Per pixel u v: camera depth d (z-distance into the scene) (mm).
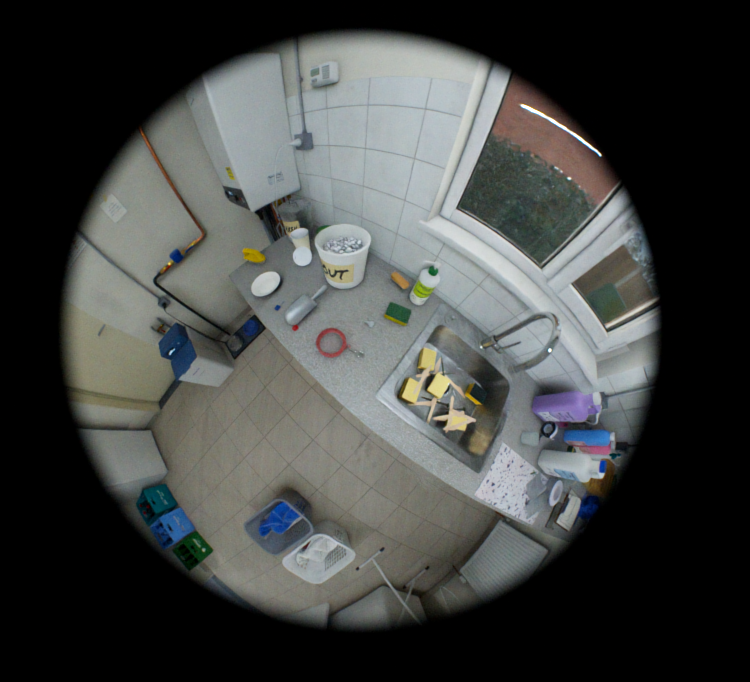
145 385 851
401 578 512
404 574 538
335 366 531
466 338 592
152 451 709
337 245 576
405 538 756
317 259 740
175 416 1040
